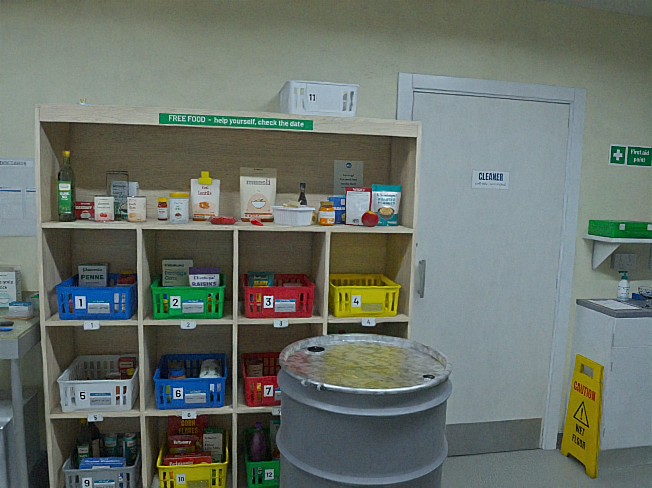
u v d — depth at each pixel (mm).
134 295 2208
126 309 2120
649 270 2966
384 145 2594
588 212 2850
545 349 2901
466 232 2735
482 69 2648
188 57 2394
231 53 2425
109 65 2337
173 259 2370
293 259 2580
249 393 2247
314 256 2518
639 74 2810
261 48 2446
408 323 2322
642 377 2652
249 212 2381
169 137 2411
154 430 2431
